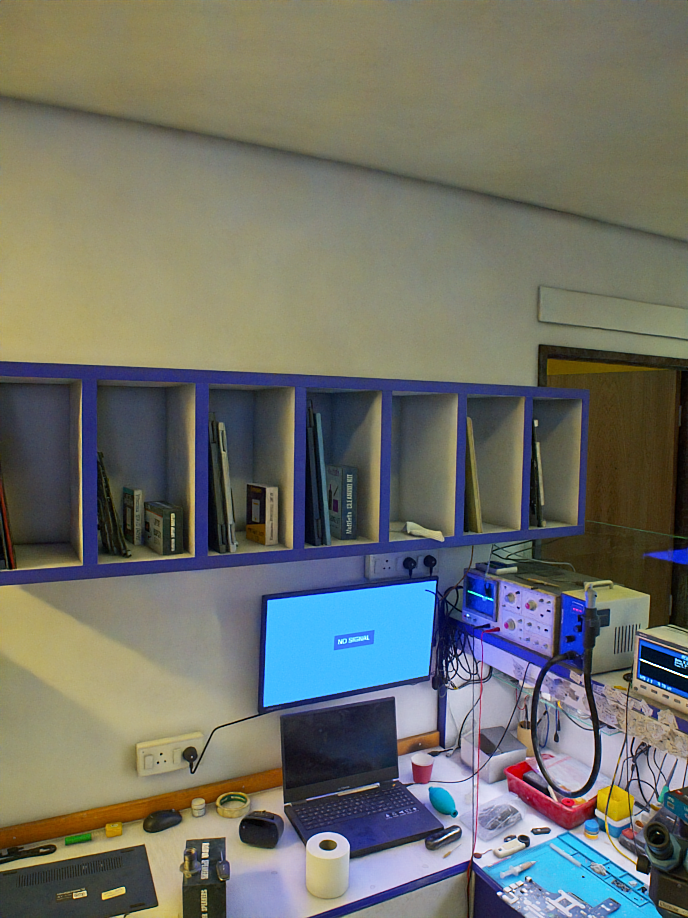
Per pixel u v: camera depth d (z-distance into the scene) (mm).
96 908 1397
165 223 1707
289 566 1923
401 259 2038
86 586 1667
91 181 1617
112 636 1703
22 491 1578
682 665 1409
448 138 1742
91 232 1625
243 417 1825
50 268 1587
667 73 1362
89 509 1378
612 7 1145
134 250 1675
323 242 1915
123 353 1678
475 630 2028
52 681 1640
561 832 1710
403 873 1548
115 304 1662
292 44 1302
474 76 1413
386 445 1701
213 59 1360
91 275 1631
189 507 1524
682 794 1144
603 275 2444
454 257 2129
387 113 1604
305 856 1607
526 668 1817
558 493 2105
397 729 2131
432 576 2045
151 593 1744
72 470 1556
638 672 1513
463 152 1833
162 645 1765
